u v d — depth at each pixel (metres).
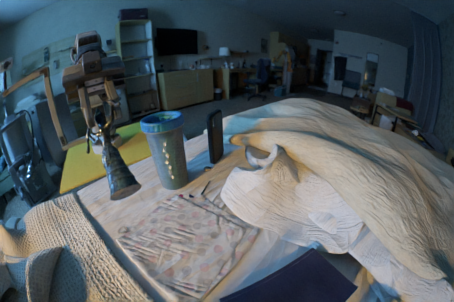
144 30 2.414
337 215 0.271
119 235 0.287
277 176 0.326
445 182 0.260
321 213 0.301
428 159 0.445
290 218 0.326
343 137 0.386
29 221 0.226
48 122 1.208
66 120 1.464
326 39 6.336
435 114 1.221
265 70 3.406
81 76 0.187
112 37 2.096
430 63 0.936
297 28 5.474
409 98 1.573
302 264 0.216
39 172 0.983
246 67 4.407
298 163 0.369
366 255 0.185
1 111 0.876
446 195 0.207
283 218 0.327
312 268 0.206
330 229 0.264
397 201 0.175
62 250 0.216
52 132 1.283
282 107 0.732
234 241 0.288
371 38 3.583
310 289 0.174
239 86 4.747
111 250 0.248
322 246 0.249
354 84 4.447
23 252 0.146
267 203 0.335
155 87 2.873
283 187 0.337
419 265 0.092
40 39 1.082
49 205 0.298
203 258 0.258
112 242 0.270
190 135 2.173
